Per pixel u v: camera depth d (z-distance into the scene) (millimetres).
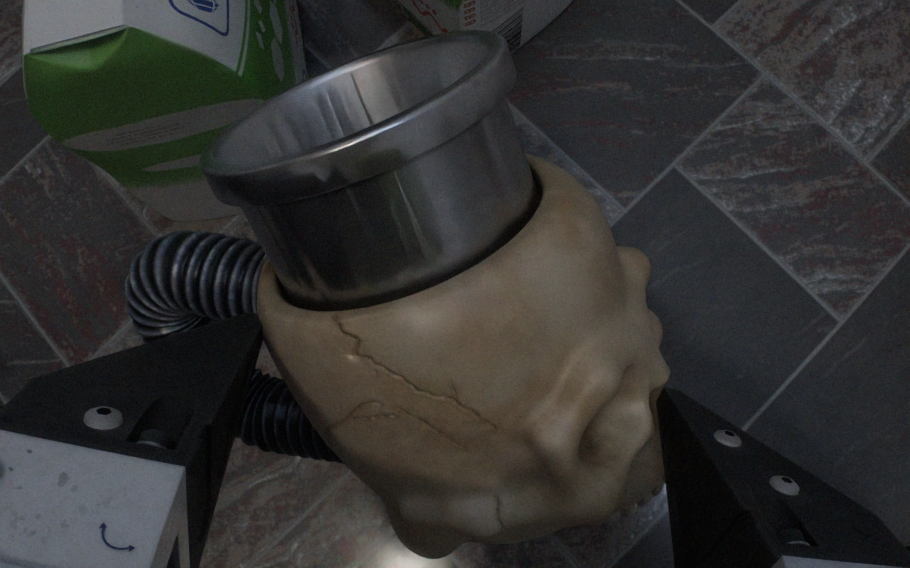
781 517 137
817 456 303
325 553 307
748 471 147
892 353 309
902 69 335
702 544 145
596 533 302
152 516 100
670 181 330
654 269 323
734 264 321
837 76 336
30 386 119
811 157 329
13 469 100
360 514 309
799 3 345
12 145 355
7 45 367
